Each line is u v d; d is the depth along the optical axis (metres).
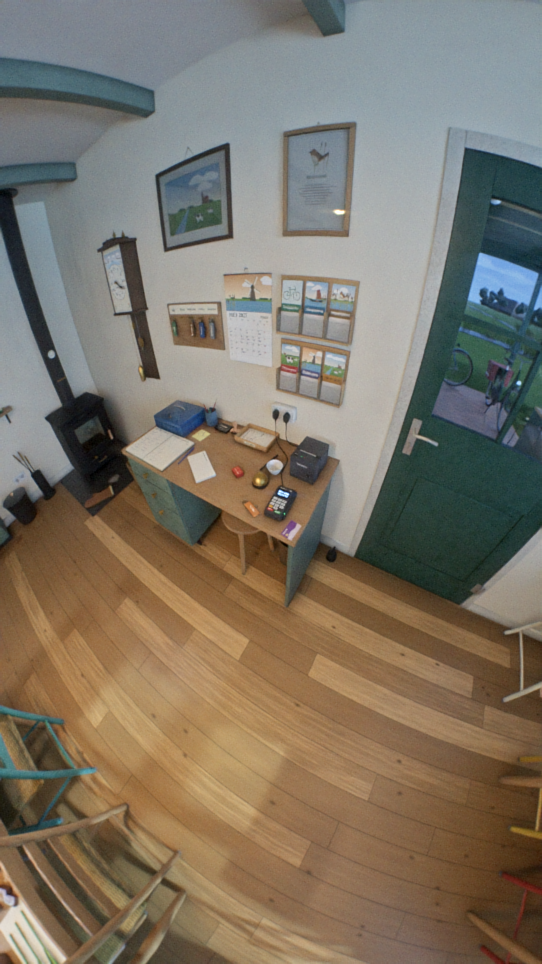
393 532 1.468
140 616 1.473
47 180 0.790
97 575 1.648
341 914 0.454
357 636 1.417
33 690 1.035
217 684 1.234
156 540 1.890
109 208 1.023
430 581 1.526
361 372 1.030
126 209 0.994
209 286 1.122
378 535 1.548
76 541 1.843
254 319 1.122
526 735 0.855
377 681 1.230
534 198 0.340
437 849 0.594
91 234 1.201
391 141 0.449
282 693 1.211
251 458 1.372
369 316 0.872
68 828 0.408
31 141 0.480
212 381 1.519
